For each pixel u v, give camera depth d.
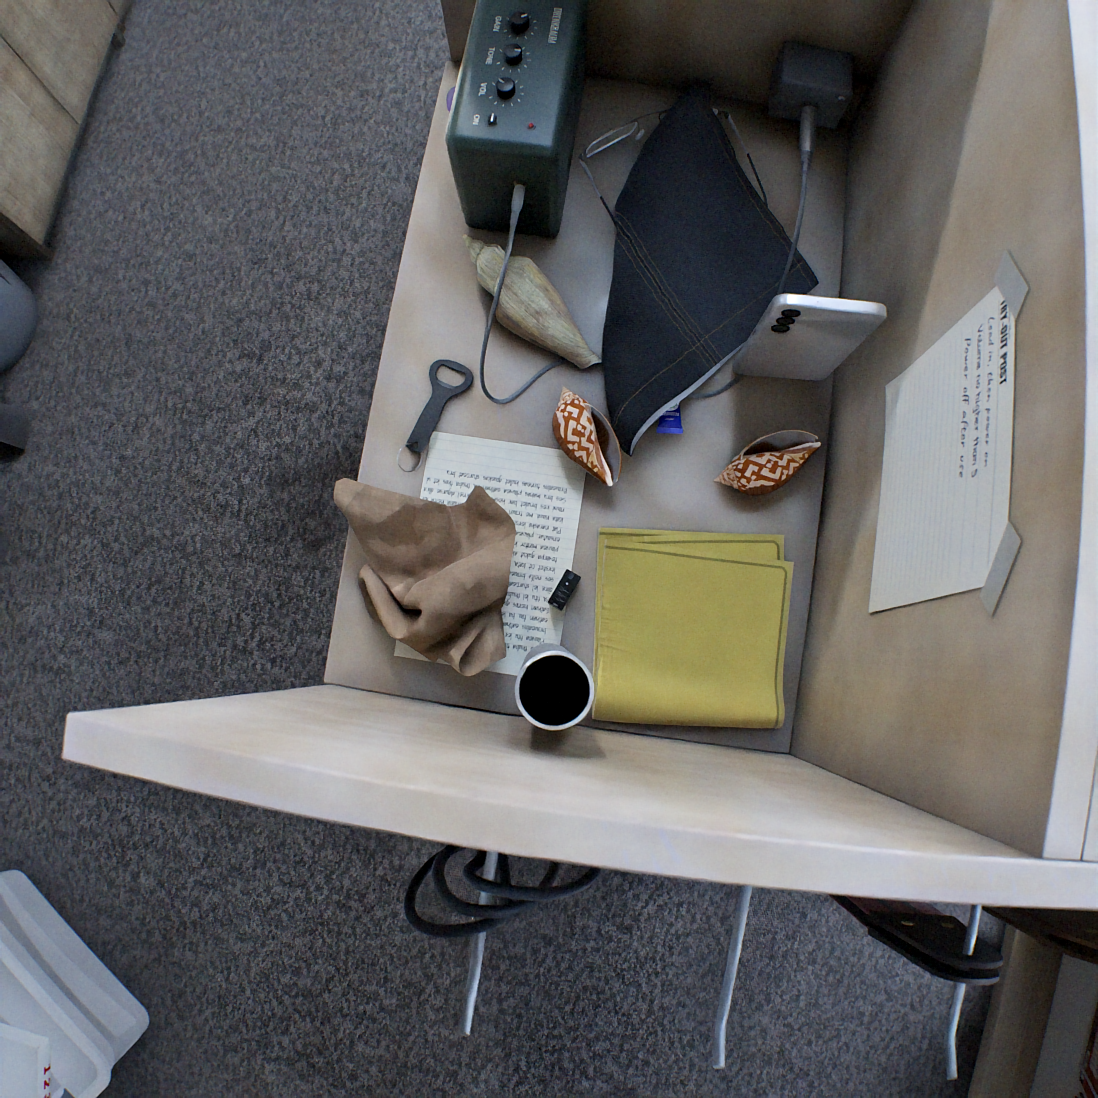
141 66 1.788
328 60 1.780
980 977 0.381
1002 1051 1.499
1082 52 0.349
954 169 0.501
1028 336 0.388
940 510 0.475
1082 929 0.448
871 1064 1.545
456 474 0.741
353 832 1.606
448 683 0.723
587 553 0.734
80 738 0.315
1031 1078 1.491
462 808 0.312
